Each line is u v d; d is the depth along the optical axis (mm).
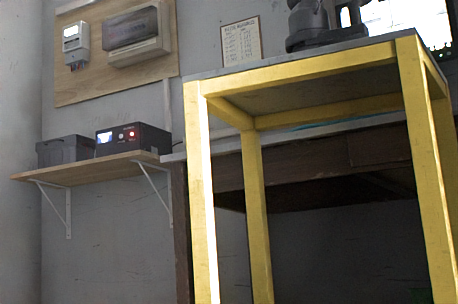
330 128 1890
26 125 3320
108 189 3046
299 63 1500
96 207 3069
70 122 3277
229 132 2689
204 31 2886
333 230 2373
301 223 2451
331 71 1469
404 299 2185
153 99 2986
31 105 3372
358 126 1842
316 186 2383
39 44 3502
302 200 2405
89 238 3059
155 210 2863
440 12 2219
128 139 2717
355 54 1436
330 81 1633
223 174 2110
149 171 2874
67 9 3390
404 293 2188
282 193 2458
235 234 2607
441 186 1298
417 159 1323
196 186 1572
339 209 2374
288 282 2438
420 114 1337
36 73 3444
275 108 1828
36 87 3424
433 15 2231
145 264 2841
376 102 1713
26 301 3101
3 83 3262
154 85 2998
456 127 1708
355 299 2280
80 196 3143
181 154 2186
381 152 1813
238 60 2746
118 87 3109
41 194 3303
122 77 3105
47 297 3148
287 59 1516
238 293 2551
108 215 3017
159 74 2974
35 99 3401
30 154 3301
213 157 2145
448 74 2235
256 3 2752
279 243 2488
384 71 1569
